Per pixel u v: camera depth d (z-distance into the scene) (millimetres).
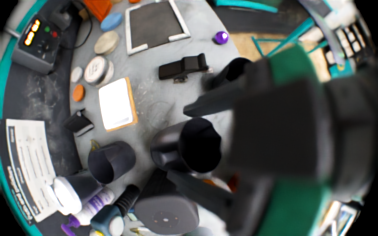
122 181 279
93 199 189
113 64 306
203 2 331
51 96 204
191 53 309
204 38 313
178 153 124
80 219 108
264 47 1279
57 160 180
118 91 275
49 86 195
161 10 321
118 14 300
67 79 289
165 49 310
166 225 130
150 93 299
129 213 240
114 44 295
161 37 309
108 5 304
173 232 128
